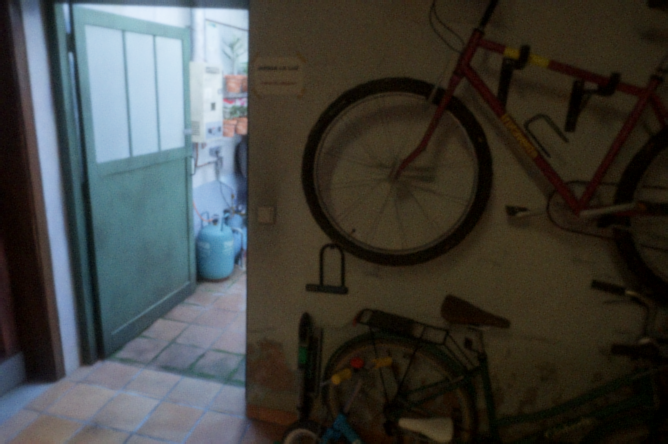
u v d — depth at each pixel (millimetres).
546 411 1778
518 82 1756
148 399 2531
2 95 2186
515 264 1940
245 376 2551
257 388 2399
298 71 1922
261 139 2038
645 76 1662
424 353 1895
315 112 1955
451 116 1522
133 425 2341
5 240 2381
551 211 1584
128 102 2747
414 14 1772
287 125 1996
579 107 1730
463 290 2019
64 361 2644
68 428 2296
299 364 2073
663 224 1777
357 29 1831
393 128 1902
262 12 1894
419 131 1883
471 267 1985
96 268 2677
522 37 1714
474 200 1571
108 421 2357
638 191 1459
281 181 2070
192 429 2340
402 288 2079
